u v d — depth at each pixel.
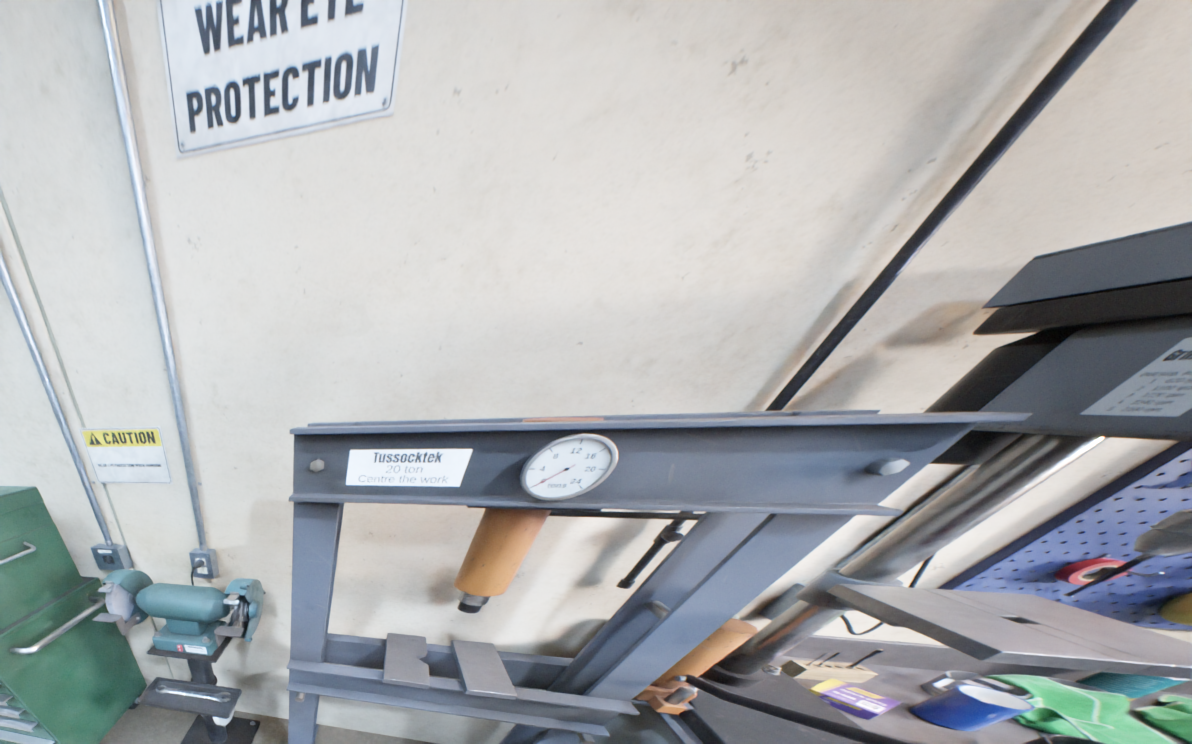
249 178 0.631
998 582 0.765
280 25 0.522
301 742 1.284
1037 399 0.479
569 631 1.116
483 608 1.131
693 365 0.663
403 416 0.824
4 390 1.000
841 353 0.613
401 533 1.021
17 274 0.806
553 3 0.468
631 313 0.637
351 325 0.735
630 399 0.715
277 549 1.156
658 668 0.724
